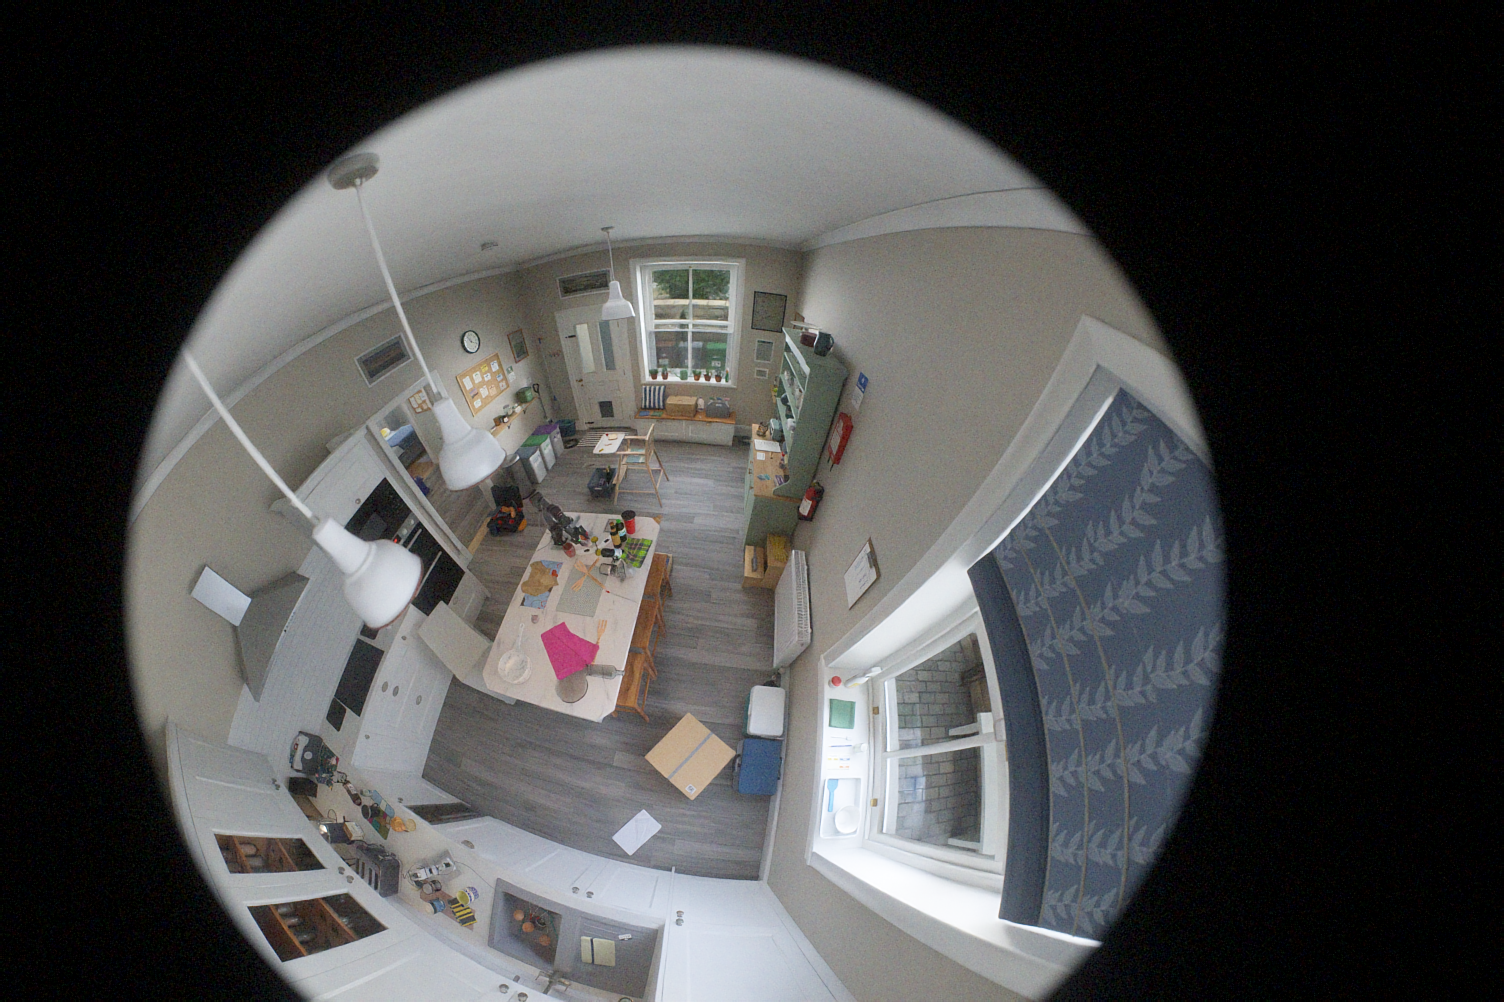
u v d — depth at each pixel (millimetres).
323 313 519
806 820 1299
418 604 2004
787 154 256
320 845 538
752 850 1743
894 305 775
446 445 633
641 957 798
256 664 691
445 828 1204
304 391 845
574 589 1911
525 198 480
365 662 1628
